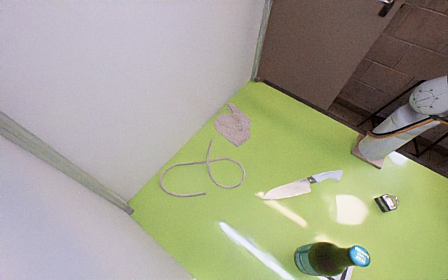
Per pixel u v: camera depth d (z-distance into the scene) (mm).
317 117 850
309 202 657
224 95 816
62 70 293
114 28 321
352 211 646
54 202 195
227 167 714
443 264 575
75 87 320
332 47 1549
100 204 384
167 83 497
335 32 1468
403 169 733
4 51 234
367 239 603
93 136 399
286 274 549
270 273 549
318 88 1860
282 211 639
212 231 601
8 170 175
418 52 1455
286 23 1639
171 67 478
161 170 699
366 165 737
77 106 339
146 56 402
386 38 1511
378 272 559
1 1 212
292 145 772
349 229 616
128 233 355
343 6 1338
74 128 356
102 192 487
